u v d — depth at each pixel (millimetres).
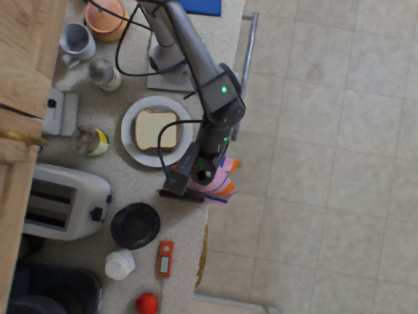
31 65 634
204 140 847
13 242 675
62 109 1158
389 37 2116
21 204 680
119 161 1165
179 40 665
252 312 1937
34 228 965
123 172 1163
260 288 2041
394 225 2058
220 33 1187
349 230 2057
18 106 613
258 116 2093
